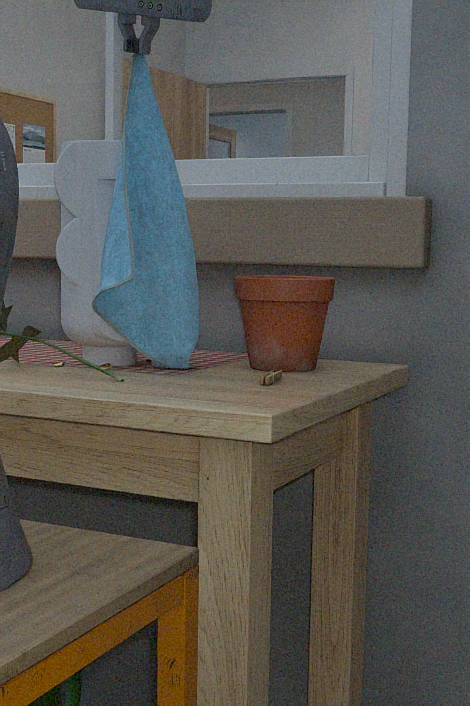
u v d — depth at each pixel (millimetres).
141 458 1144
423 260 1409
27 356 1460
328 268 1508
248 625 1081
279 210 1491
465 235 1414
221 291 1590
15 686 713
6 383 1186
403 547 1498
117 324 1305
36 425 1205
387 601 1517
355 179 1617
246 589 1076
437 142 1419
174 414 1048
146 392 1135
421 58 1418
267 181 1685
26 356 1460
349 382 1249
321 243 1467
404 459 1484
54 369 1324
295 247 1485
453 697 1486
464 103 1398
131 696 1740
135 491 1152
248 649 1085
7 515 872
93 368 1342
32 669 731
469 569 1457
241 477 1066
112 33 1793
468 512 1450
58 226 1666
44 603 813
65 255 1307
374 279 1478
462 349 1431
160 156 1289
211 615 1098
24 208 1693
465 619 1467
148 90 1286
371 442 1504
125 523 1712
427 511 1477
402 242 1414
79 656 788
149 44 1267
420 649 1501
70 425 1183
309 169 1650
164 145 1293
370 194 1541
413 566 1494
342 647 1421
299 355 1334
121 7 1250
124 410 1075
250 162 1695
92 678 1773
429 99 1418
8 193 824
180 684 958
